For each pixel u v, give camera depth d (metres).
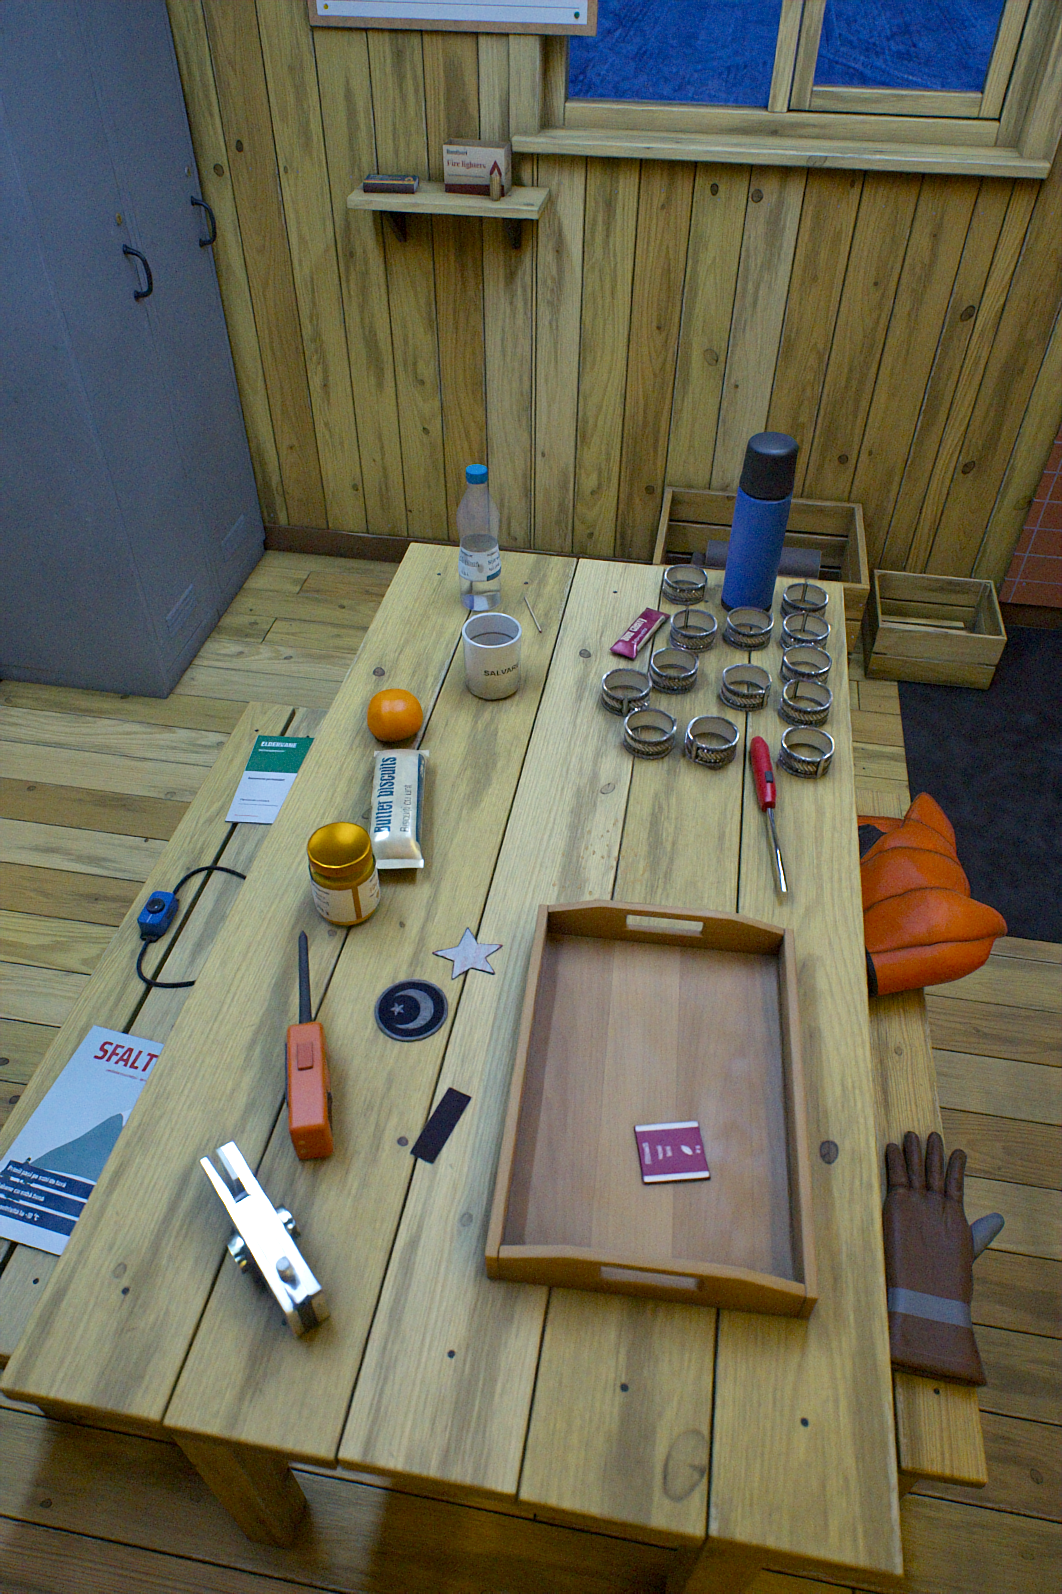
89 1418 1.503
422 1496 1.442
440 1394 0.843
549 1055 1.054
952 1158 1.289
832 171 2.256
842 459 2.675
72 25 1.947
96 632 2.542
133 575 2.405
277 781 1.781
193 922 1.569
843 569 2.793
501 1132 1.004
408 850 1.218
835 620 1.608
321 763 1.374
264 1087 1.037
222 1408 0.835
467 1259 0.919
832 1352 0.866
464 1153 0.989
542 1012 1.090
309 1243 0.928
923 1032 1.437
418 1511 1.424
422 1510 1.425
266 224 2.532
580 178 2.348
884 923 1.483
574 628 1.591
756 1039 1.068
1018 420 2.536
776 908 1.202
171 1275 0.908
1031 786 2.438
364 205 2.313
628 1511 0.787
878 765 2.491
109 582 2.431
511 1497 0.798
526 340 2.612
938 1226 1.225
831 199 2.291
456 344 2.649
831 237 2.341
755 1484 0.799
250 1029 1.085
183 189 2.408
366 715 1.443
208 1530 1.408
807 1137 0.954
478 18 2.170
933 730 2.578
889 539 2.799
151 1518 1.417
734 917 1.113
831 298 2.425
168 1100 1.027
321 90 2.320
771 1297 0.862
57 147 1.948
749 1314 0.887
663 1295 0.886
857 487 2.718
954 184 2.233
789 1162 0.974
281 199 2.490
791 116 2.265
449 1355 0.863
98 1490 1.440
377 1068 1.053
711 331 2.521
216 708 2.631
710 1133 0.995
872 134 2.261
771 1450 0.816
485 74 2.247
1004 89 2.182
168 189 2.345
